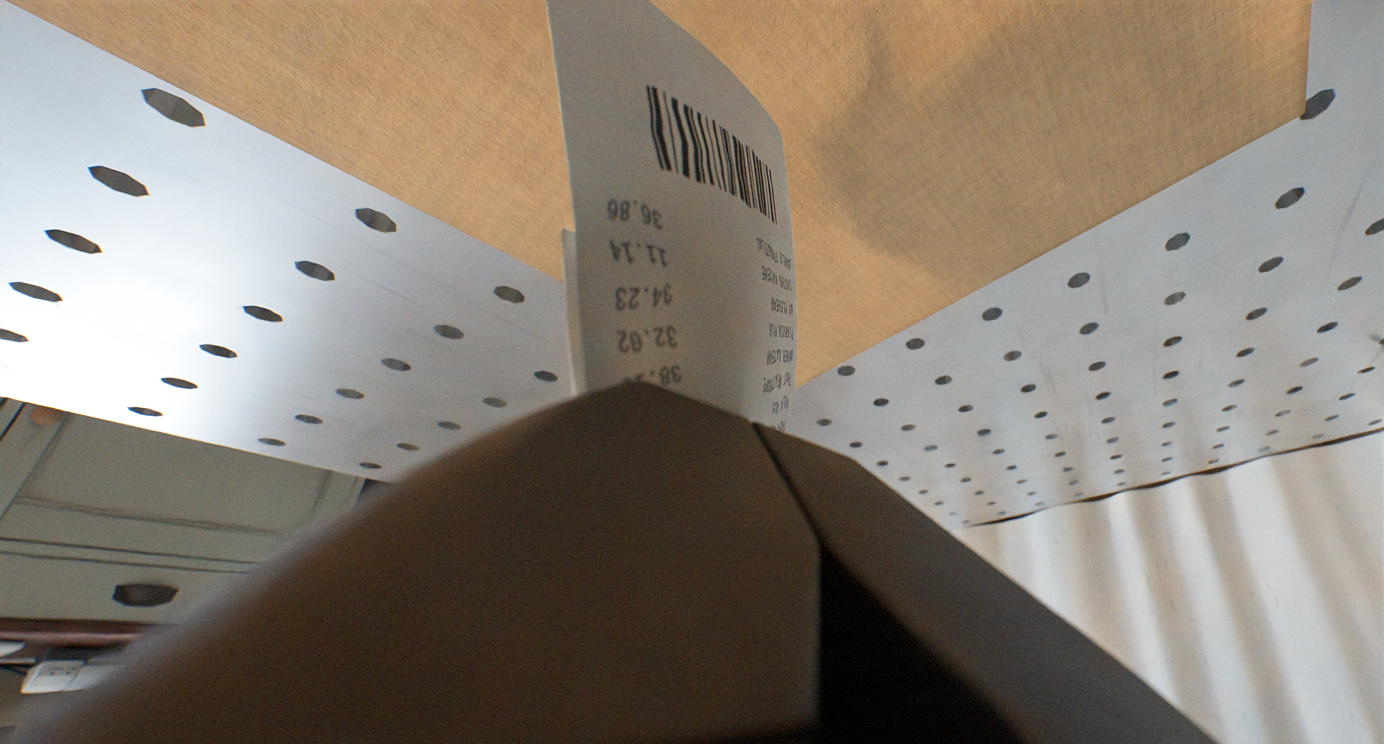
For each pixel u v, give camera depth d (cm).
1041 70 17.0
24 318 21.9
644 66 6.6
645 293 6.0
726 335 7.2
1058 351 33.2
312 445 33.2
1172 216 24.1
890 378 33.9
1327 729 48.1
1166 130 19.5
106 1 13.0
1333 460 55.3
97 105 15.4
